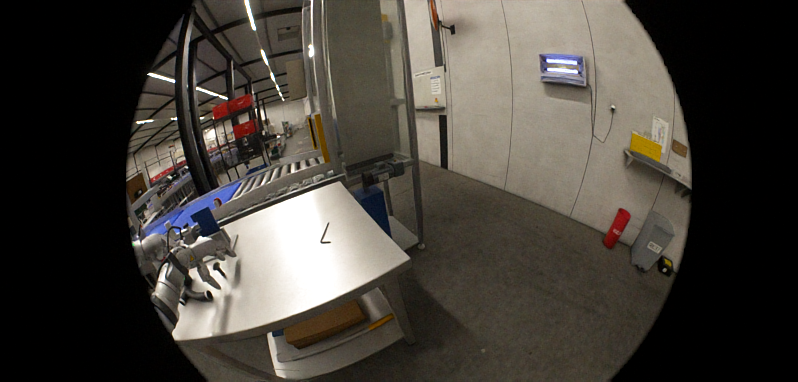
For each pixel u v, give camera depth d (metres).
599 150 1.015
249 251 0.356
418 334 0.801
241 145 5.728
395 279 0.396
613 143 0.857
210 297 0.176
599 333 0.357
